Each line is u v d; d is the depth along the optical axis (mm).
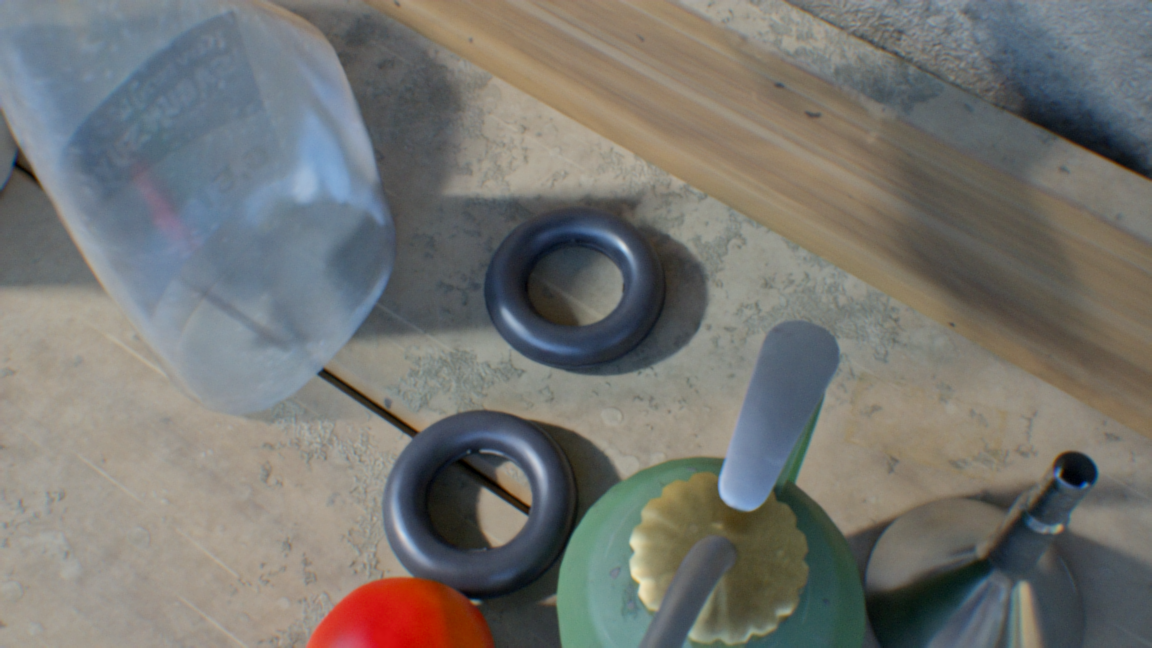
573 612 324
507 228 476
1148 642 401
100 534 427
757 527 302
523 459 421
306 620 412
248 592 417
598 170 487
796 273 464
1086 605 407
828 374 303
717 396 443
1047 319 414
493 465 434
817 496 426
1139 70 372
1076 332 410
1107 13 364
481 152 492
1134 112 385
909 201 411
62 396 451
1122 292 383
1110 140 399
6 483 436
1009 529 344
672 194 481
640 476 340
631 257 452
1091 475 311
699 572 262
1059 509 321
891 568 398
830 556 321
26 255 477
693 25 409
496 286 449
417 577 384
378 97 506
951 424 436
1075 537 417
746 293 461
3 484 436
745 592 295
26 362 457
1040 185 372
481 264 470
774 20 402
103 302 467
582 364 441
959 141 379
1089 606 407
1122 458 429
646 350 452
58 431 445
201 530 427
